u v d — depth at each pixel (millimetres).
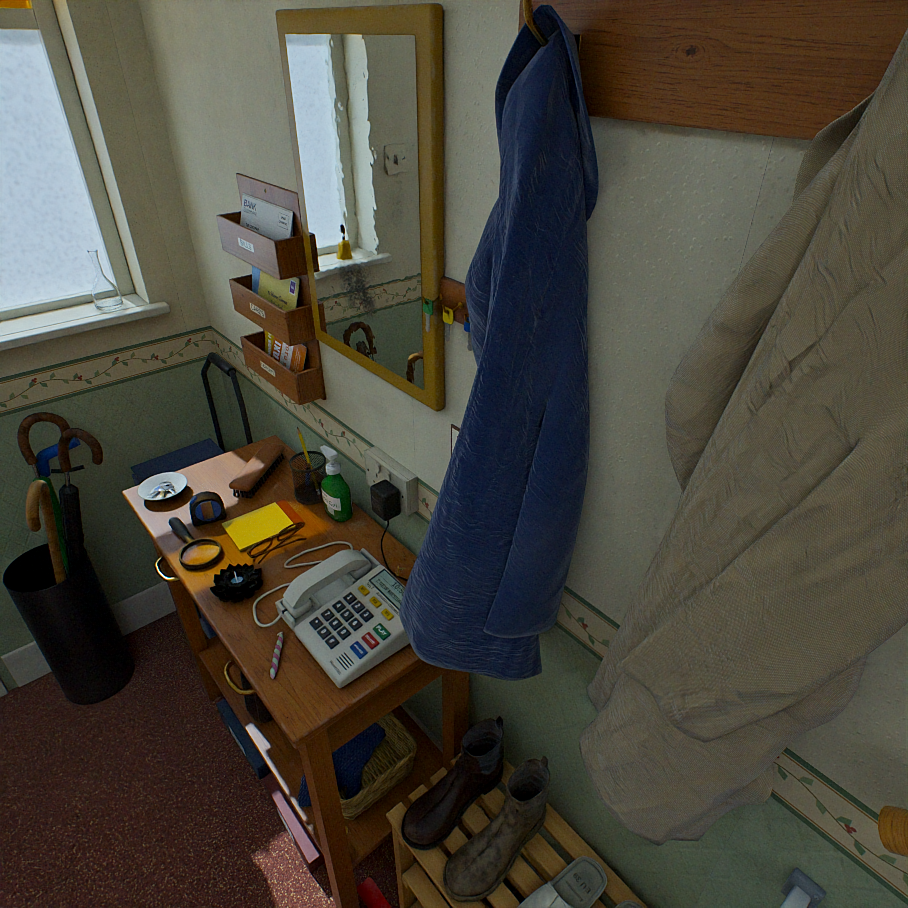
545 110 605
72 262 1661
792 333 468
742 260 590
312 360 1375
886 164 393
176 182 1622
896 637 608
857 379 448
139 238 1620
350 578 1182
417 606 905
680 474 627
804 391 476
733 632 575
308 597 1132
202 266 1717
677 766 702
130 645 2062
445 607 879
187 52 1318
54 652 1741
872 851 719
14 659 1877
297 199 1171
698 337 545
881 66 447
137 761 1734
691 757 687
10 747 1763
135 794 1658
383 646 1063
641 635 686
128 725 1824
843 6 451
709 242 608
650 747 710
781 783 787
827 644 526
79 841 1560
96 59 1408
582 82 630
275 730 1581
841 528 488
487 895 1100
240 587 1195
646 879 1113
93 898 1458
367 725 1136
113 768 1716
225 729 1817
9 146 1476
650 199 639
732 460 535
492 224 742
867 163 401
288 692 1032
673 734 683
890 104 384
